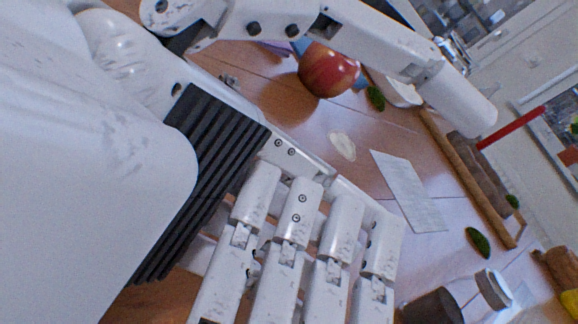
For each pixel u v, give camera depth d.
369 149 0.589
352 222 0.184
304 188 0.184
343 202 0.186
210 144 0.137
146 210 0.050
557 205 2.120
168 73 0.108
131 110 0.065
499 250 0.851
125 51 0.096
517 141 2.235
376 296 0.176
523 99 2.266
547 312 0.864
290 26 0.124
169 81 0.108
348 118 0.600
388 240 0.185
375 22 0.140
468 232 0.747
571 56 2.125
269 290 0.158
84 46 0.078
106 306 0.057
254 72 0.449
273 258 0.168
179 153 0.053
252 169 0.182
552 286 1.075
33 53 0.056
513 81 2.262
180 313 0.218
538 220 2.067
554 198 2.129
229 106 0.129
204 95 0.116
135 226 0.050
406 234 0.518
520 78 2.245
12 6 0.065
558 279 1.154
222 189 0.164
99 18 0.098
